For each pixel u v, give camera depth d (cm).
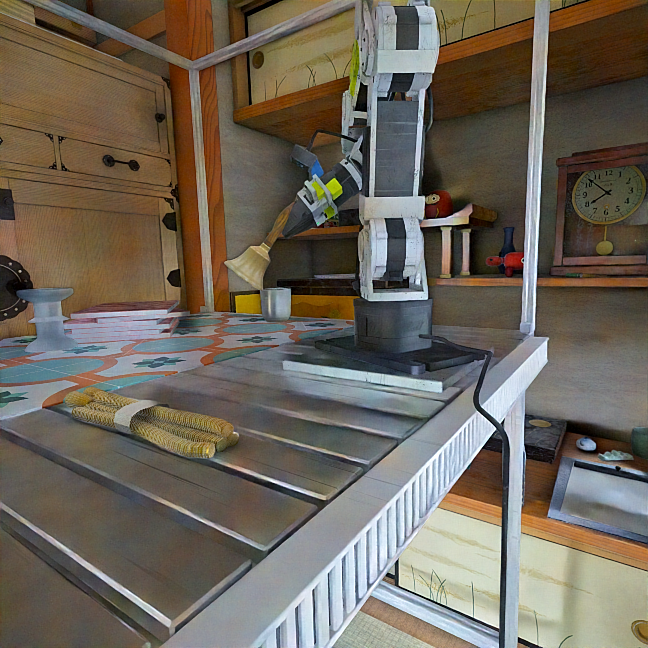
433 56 47.9
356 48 60.0
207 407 43.3
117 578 20.0
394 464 30.8
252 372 56.8
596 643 101.6
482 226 140.4
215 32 144.4
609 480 114.7
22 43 103.4
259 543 22.1
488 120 148.4
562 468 121.7
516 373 56.0
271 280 174.3
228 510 25.1
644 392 134.3
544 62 74.9
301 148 72.8
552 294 144.5
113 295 124.8
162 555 21.4
